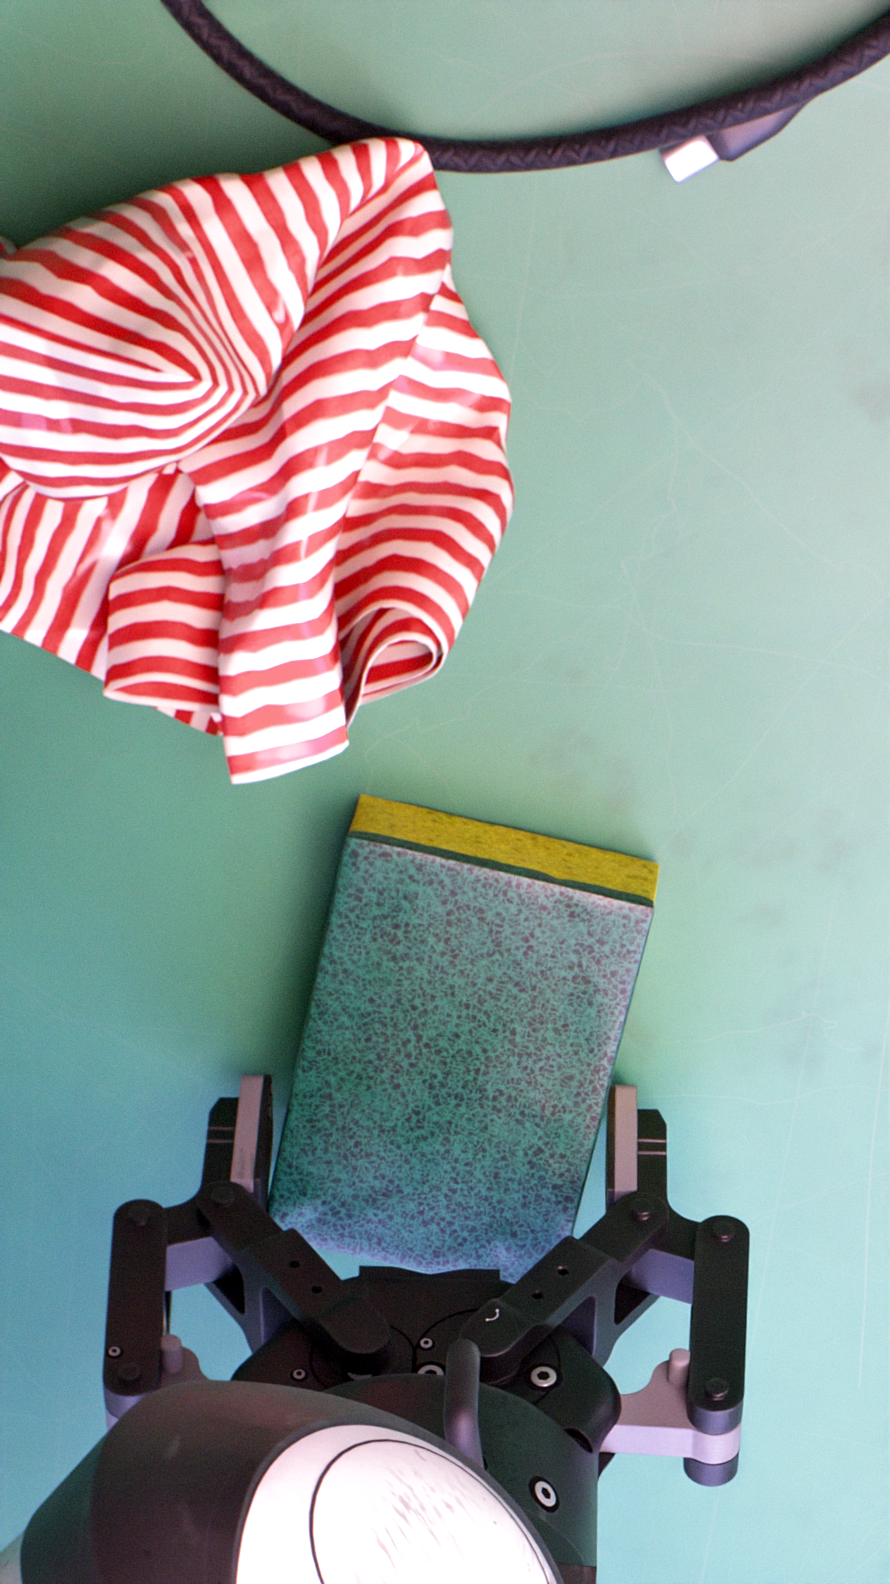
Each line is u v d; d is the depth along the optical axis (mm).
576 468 826
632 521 832
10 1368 928
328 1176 871
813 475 828
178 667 801
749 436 824
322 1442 596
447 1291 835
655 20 779
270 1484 585
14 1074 891
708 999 888
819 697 853
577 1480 792
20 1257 914
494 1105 863
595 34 780
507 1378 818
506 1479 771
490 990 850
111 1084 893
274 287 747
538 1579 611
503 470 800
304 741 787
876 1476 951
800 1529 958
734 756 859
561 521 831
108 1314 822
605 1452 828
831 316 811
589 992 851
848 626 845
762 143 784
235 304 746
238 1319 854
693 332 812
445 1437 702
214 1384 616
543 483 827
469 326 798
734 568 838
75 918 872
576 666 848
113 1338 817
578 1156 869
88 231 730
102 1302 920
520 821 865
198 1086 894
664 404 819
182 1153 902
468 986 850
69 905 871
